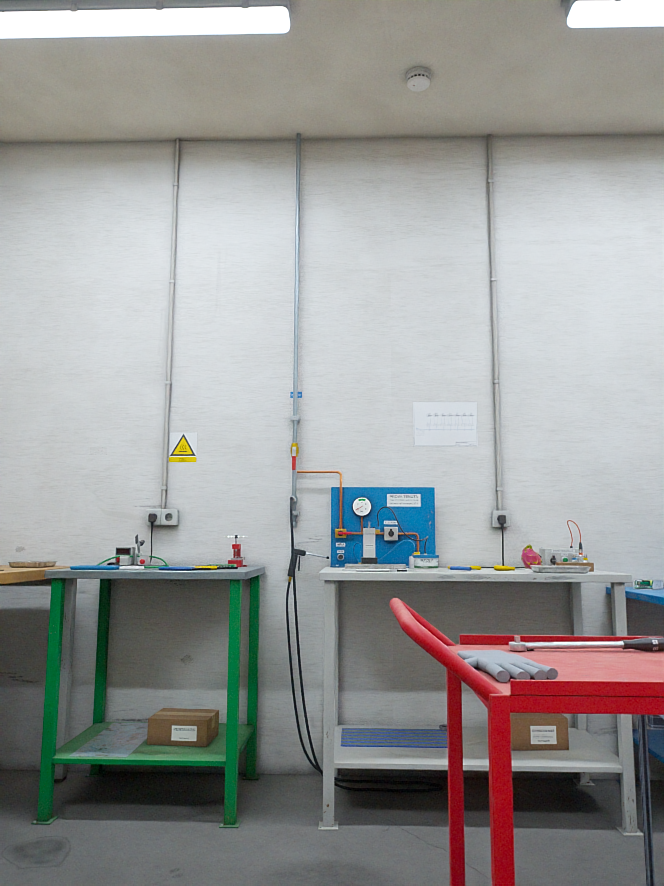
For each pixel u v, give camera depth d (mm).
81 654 3232
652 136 3493
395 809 2722
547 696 998
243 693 3184
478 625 3192
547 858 2306
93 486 3339
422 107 3286
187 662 3211
